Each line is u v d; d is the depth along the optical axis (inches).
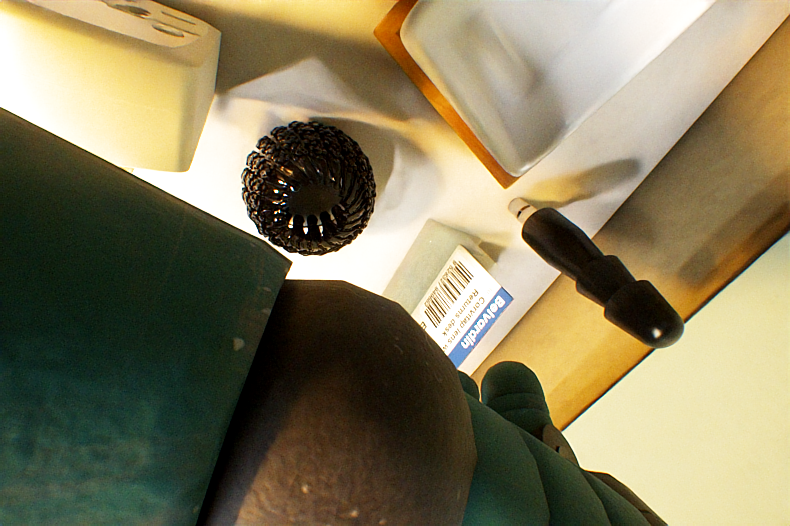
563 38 6.92
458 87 6.25
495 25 6.72
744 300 8.20
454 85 6.18
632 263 11.21
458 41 6.78
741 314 8.18
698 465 8.09
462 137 7.07
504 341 14.32
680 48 9.20
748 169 9.50
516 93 7.33
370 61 7.48
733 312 8.30
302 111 7.67
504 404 3.10
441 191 9.67
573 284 12.61
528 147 7.06
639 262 11.06
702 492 7.93
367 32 7.18
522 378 3.20
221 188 8.11
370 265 10.42
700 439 8.18
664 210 10.88
